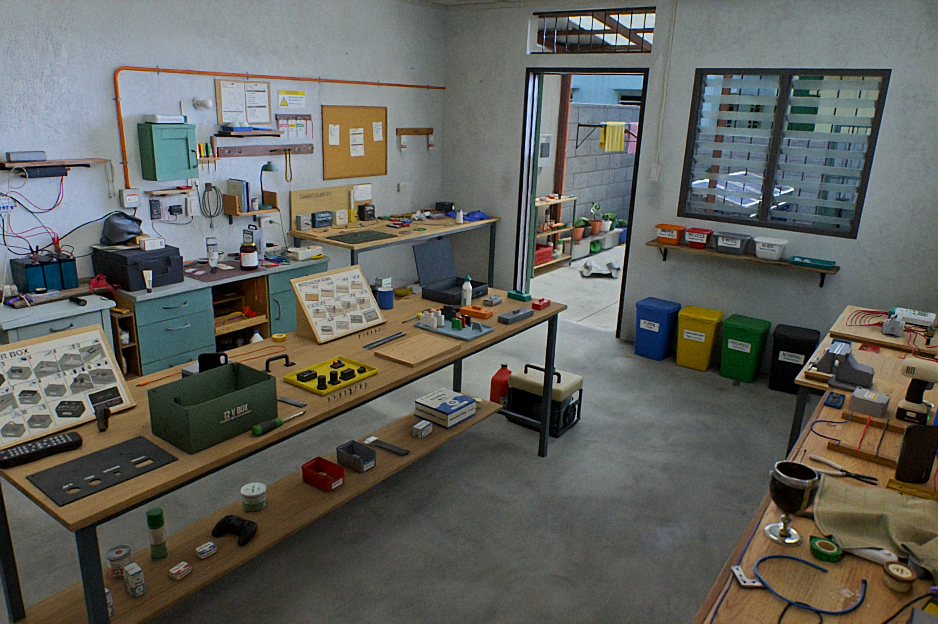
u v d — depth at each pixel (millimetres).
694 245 4883
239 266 4325
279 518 2689
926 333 3267
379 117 5473
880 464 1905
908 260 4261
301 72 4780
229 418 1945
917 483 1813
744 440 3917
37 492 1670
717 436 3953
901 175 4185
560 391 3769
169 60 4001
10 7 3311
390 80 5503
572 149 8233
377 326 2984
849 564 1474
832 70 4279
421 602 2554
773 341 4567
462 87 5939
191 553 2465
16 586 2099
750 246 4804
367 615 2479
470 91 5899
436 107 6033
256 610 2482
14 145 3446
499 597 2596
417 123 5873
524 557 2831
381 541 2897
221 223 4507
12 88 3388
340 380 2393
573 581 2699
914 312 3475
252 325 4326
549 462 3591
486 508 3162
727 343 4758
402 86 5599
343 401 2236
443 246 3578
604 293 6895
